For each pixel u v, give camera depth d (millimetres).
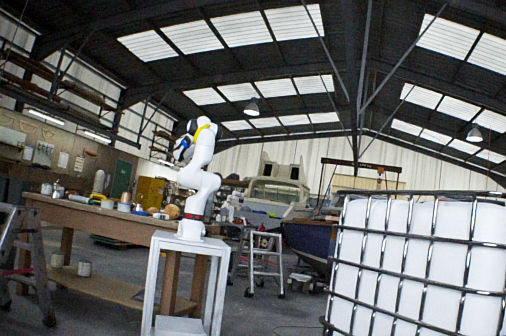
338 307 2212
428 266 1714
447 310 1597
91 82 9916
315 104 14918
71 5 6746
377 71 11653
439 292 1654
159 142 14501
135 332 2263
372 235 2095
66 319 2144
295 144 19029
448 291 1615
